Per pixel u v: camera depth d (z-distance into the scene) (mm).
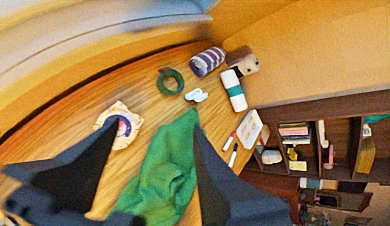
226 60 1217
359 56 489
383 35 300
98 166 82
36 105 228
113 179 329
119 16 199
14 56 95
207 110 562
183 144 413
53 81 215
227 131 628
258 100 1292
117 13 196
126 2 205
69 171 55
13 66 97
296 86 950
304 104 925
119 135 313
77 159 61
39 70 127
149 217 335
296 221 1456
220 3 318
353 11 354
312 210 1765
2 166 149
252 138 738
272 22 744
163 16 264
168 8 270
